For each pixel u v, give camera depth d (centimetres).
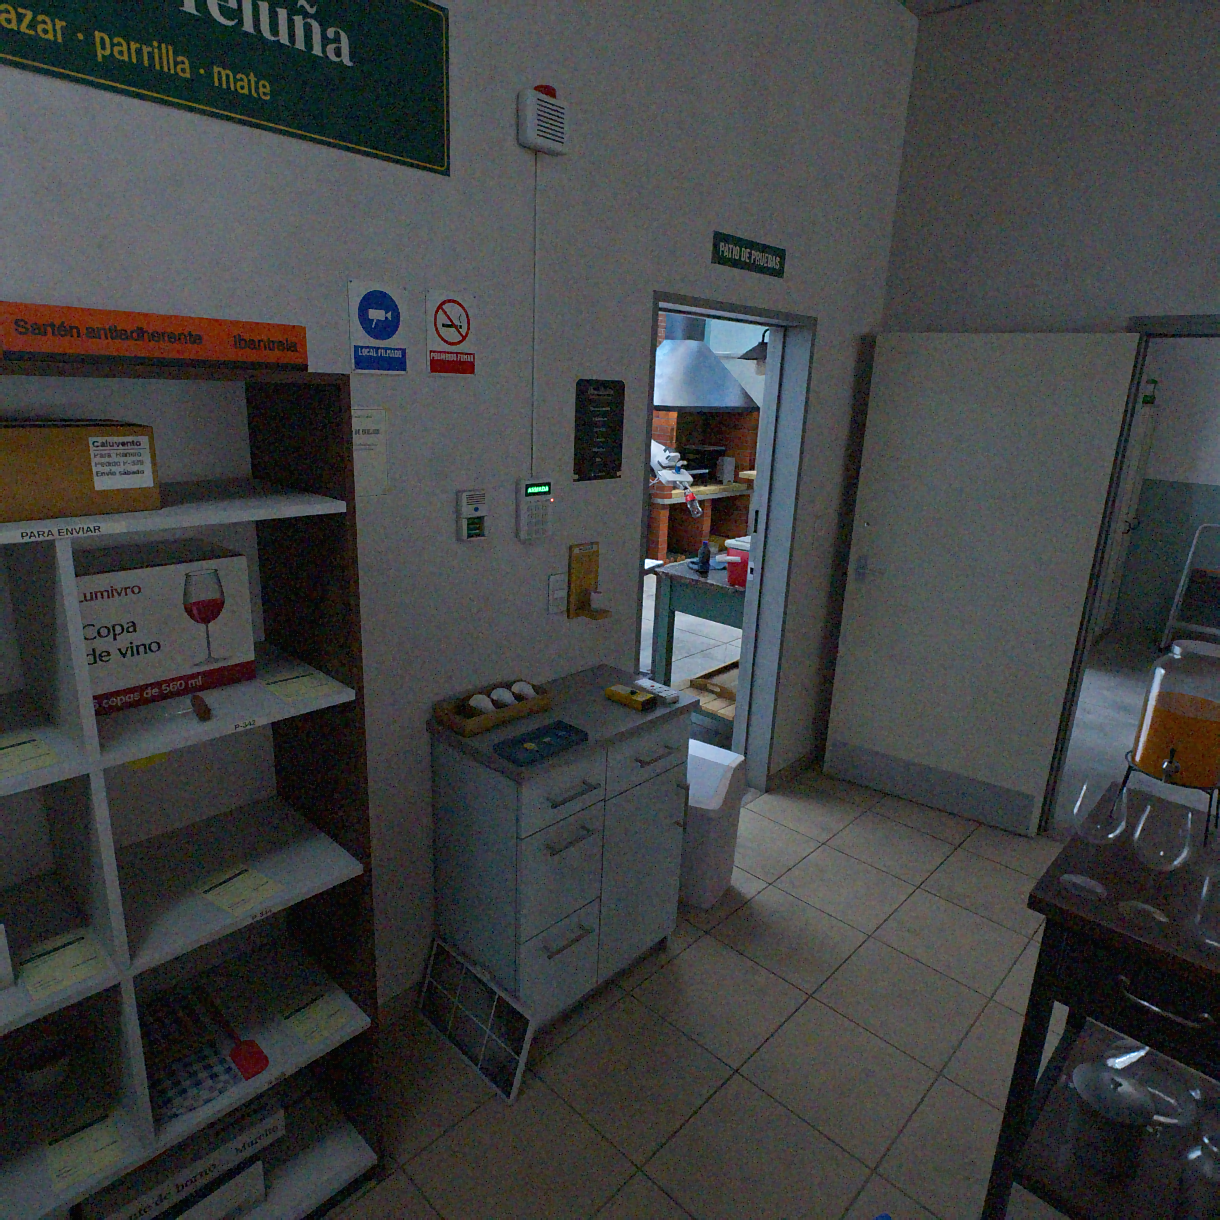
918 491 336.4
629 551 262.1
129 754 124.3
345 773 160.1
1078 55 287.4
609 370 237.8
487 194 195.0
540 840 201.9
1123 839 175.1
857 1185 188.0
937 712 350.2
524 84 195.9
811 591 359.0
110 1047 147.1
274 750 183.7
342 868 160.1
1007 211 311.3
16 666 144.2
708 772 278.9
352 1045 180.9
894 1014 240.1
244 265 158.5
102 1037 151.2
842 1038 230.4
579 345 227.1
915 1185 188.6
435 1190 182.8
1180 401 589.5
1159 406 598.8
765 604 350.1
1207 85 264.6
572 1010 236.5
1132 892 156.3
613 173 222.7
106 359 114.0
